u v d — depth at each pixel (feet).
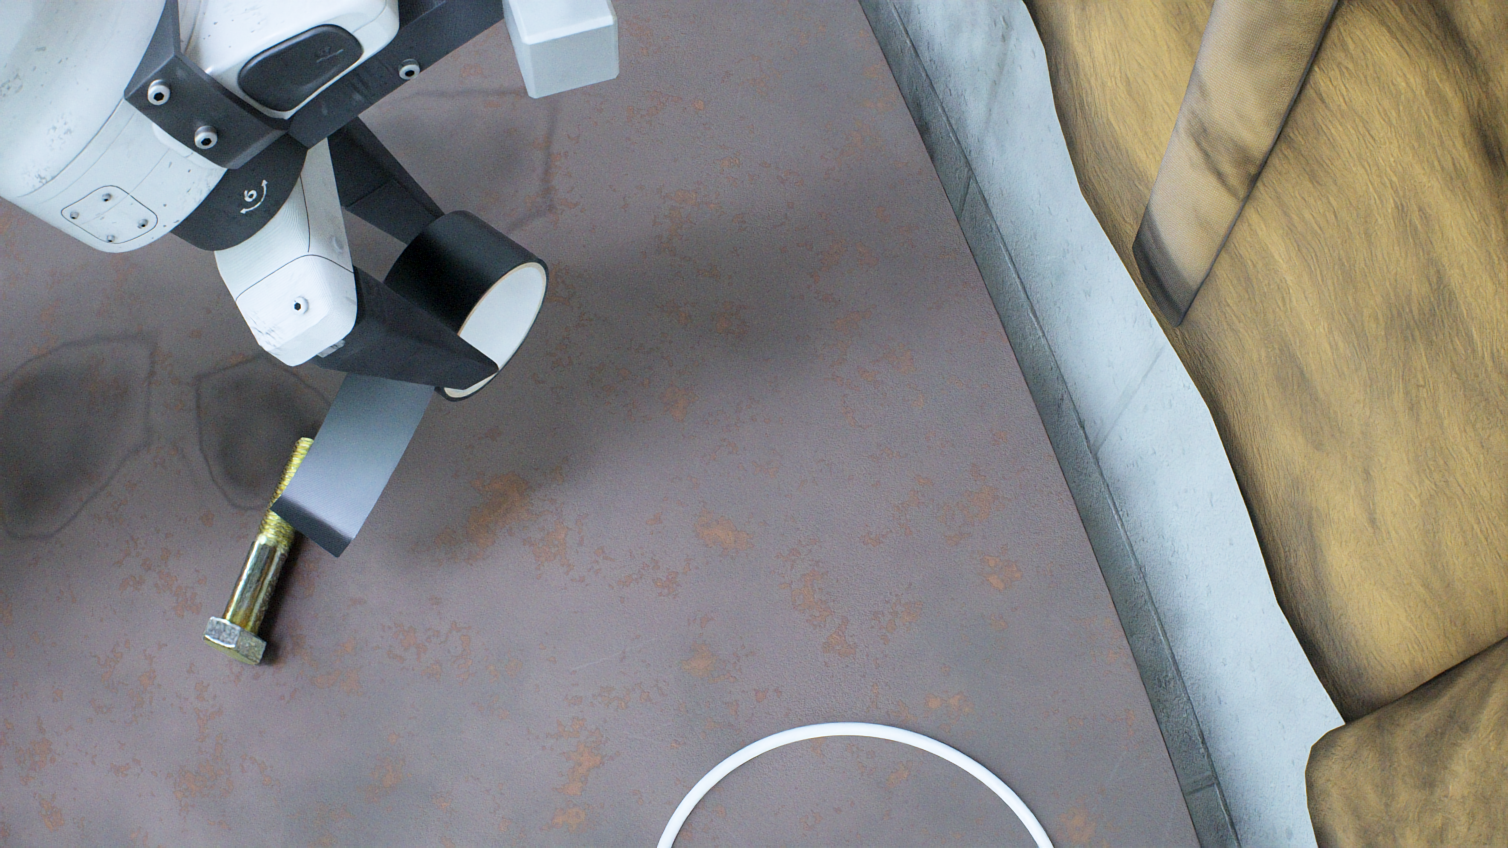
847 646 1.870
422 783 1.783
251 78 0.944
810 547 1.929
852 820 1.771
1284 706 1.771
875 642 1.873
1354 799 0.953
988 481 1.971
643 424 2.004
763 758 1.806
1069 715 1.830
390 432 1.581
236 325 2.070
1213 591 1.946
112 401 2.015
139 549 1.913
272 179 1.127
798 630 1.879
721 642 1.872
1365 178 0.782
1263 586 1.761
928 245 2.131
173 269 2.115
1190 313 1.099
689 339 2.061
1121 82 1.052
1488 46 0.590
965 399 2.024
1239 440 1.087
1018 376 2.040
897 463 1.981
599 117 2.230
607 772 1.795
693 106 2.240
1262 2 0.785
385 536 1.929
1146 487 2.121
